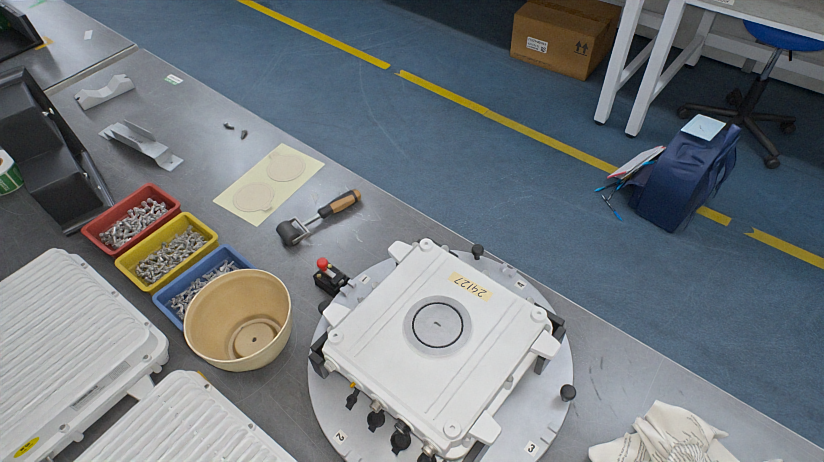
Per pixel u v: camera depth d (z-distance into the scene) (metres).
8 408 0.760
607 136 2.438
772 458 0.766
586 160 2.347
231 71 2.894
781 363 1.735
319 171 1.169
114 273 1.021
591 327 0.904
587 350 0.878
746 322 1.829
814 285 1.908
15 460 0.750
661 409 0.761
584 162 2.341
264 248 1.042
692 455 0.689
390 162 2.398
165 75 1.421
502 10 3.156
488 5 3.199
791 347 1.767
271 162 1.192
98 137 1.274
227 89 2.794
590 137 2.439
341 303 0.923
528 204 2.204
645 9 2.800
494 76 2.761
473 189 2.271
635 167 2.150
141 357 0.843
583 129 2.475
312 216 1.088
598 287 1.940
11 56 1.500
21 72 1.053
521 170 2.329
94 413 0.808
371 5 3.262
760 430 0.790
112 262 1.038
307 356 0.894
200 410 0.745
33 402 0.764
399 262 0.871
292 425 0.824
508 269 0.951
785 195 2.171
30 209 1.136
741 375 1.715
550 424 0.770
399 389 0.731
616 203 2.186
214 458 0.702
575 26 2.581
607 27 2.608
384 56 2.919
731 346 1.777
